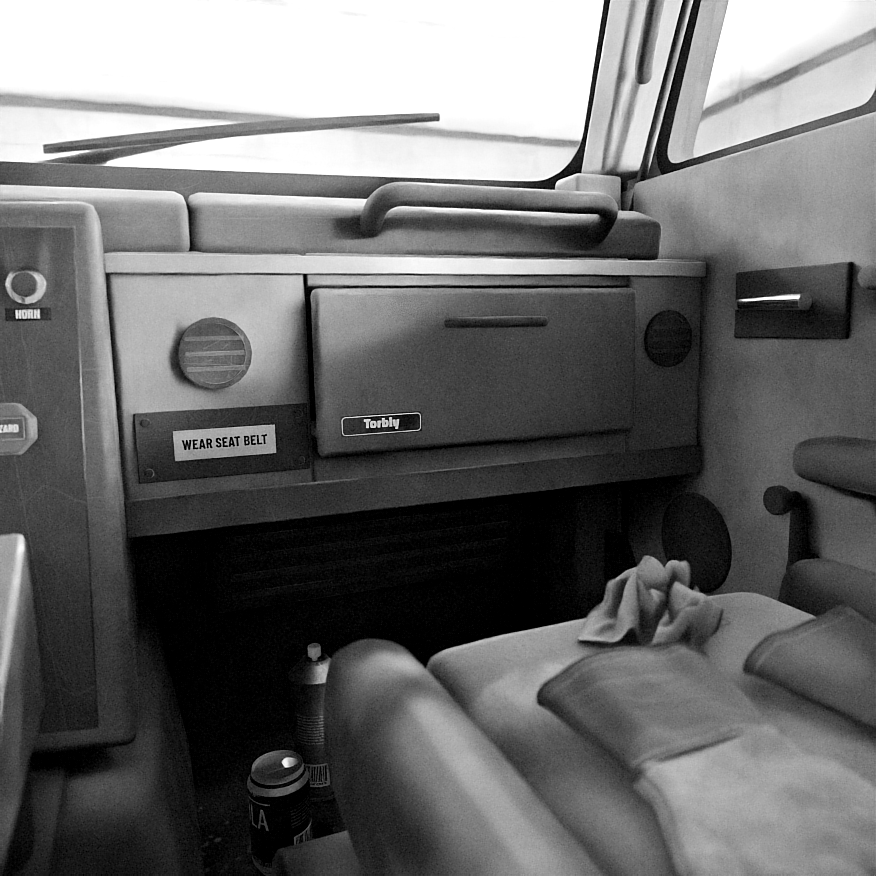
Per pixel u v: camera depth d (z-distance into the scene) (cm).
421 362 80.1
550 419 86.9
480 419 83.6
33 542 61.7
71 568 62.2
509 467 87.7
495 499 103.4
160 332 72.0
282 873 60.2
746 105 1016.6
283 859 61.4
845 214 76.8
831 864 29.8
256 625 107.4
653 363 94.0
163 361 72.5
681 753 37.2
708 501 98.9
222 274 73.5
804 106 929.6
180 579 102.5
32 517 61.7
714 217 94.3
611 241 89.2
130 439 72.2
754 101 1003.1
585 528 117.5
